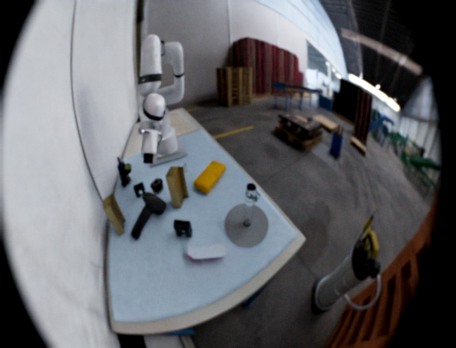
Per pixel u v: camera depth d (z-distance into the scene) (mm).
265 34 6198
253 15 5336
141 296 210
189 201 469
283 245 316
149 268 278
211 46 5432
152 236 358
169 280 262
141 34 3429
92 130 365
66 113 159
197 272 285
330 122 3758
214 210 436
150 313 182
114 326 105
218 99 5703
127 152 796
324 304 490
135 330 129
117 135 734
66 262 74
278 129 3106
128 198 475
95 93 380
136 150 802
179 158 684
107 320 109
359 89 2424
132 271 258
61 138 141
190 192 502
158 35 4092
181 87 582
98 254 237
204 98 6427
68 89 150
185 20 4289
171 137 675
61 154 142
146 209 373
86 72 257
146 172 609
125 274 244
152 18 3525
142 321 157
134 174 601
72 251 113
